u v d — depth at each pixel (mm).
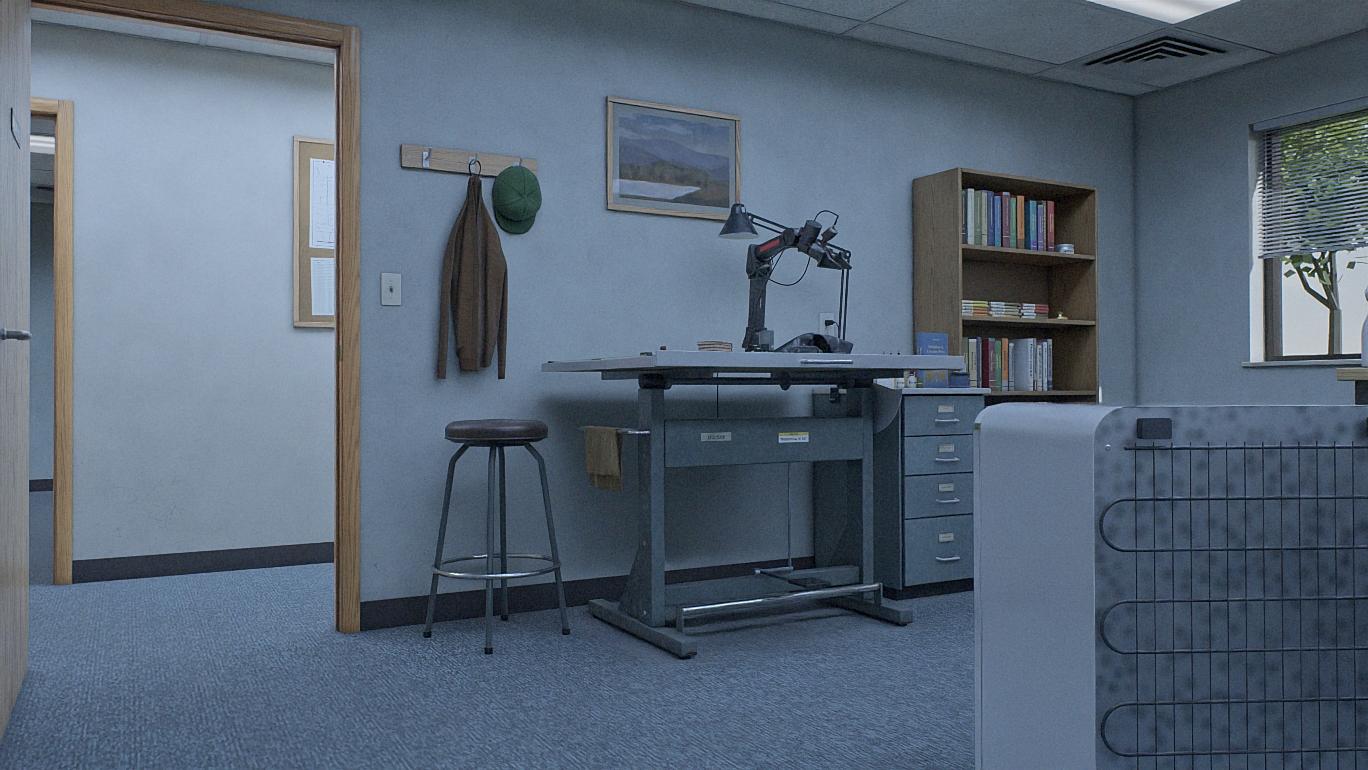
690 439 3374
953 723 2529
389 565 3572
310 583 4395
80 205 4433
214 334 4687
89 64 4455
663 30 4129
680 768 2234
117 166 4503
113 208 4494
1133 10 4247
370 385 3546
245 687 2855
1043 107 5205
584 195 3951
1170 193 5356
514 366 3804
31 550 5333
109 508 4475
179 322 4617
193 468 4639
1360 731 1359
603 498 3977
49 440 8534
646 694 2778
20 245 2780
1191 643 1336
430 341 3651
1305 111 4750
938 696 2752
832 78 4546
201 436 4656
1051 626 1474
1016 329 5065
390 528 3575
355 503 3504
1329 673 1358
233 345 4726
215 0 3318
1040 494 1512
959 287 4487
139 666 3076
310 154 4891
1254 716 1351
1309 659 1356
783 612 3795
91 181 4454
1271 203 5009
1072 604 1405
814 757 2298
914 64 4783
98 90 4471
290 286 4851
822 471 4404
